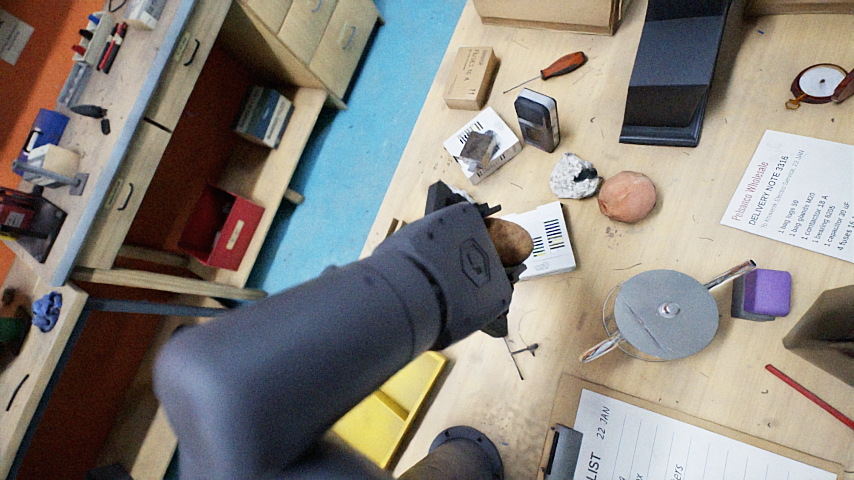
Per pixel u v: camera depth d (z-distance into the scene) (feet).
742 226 1.576
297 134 6.080
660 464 1.507
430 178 2.283
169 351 0.446
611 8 1.843
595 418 1.635
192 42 4.142
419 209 2.267
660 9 1.493
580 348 1.736
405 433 1.949
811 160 1.530
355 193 6.054
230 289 5.671
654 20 1.548
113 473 5.900
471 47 2.212
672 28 1.515
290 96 6.370
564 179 1.833
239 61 6.299
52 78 4.584
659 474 1.501
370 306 0.595
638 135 1.781
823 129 1.542
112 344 6.151
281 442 0.445
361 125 6.331
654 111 1.648
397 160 5.849
